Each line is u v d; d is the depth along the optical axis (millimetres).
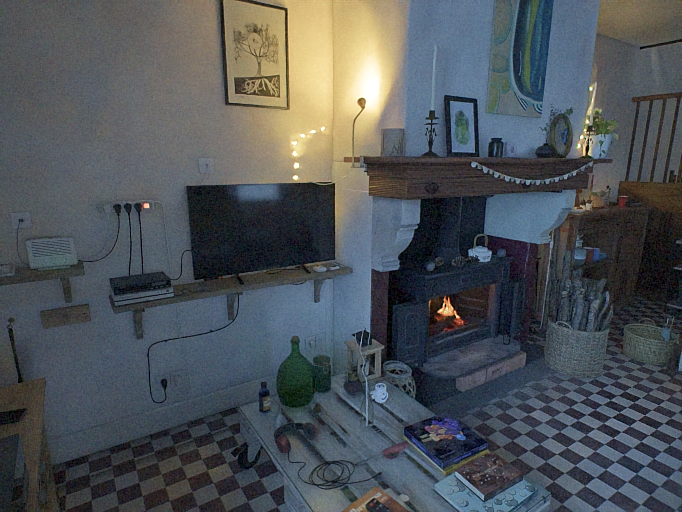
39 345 2012
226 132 2304
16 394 1470
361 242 2544
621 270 4264
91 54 1906
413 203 2230
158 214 2193
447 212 2968
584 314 3013
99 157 2000
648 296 4774
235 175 2377
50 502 1351
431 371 2761
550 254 3610
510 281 3279
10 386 1522
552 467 2138
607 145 2957
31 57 1793
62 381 2096
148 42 2019
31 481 1074
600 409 2642
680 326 3981
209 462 2162
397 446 1796
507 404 2691
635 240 4298
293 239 2515
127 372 2260
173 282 2302
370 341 2340
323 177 2695
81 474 2075
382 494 1490
